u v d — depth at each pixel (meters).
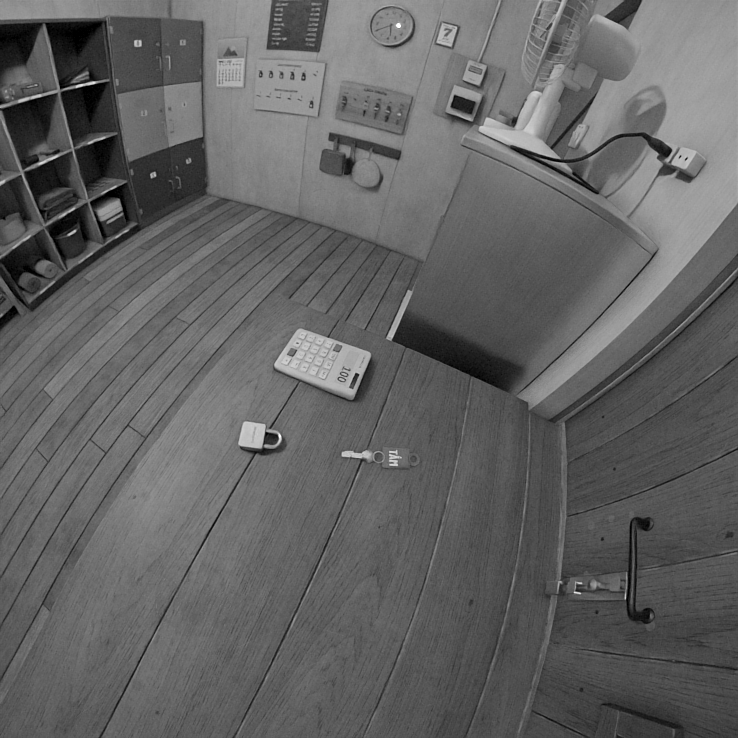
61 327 1.449
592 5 0.167
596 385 0.445
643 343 0.345
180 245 2.151
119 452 1.142
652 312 0.306
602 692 0.151
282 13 1.219
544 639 0.288
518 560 0.371
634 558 0.215
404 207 2.265
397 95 1.572
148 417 1.283
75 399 1.219
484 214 0.392
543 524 0.412
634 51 0.194
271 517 0.362
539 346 0.524
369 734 0.195
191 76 1.630
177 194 2.362
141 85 1.310
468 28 1.056
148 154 1.806
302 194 2.484
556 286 0.423
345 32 1.290
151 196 2.082
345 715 0.211
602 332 0.403
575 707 0.163
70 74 0.871
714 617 0.103
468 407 0.535
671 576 0.174
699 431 0.224
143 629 0.228
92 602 0.224
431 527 0.390
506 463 0.476
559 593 0.314
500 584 0.345
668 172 0.267
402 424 0.488
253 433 0.414
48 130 1.061
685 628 0.122
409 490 0.421
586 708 0.151
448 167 1.880
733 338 0.198
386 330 1.956
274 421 0.450
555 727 0.160
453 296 0.526
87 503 0.956
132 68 1.147
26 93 0.690
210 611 0.269
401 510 0.400
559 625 0.284
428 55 1.290
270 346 0.534
